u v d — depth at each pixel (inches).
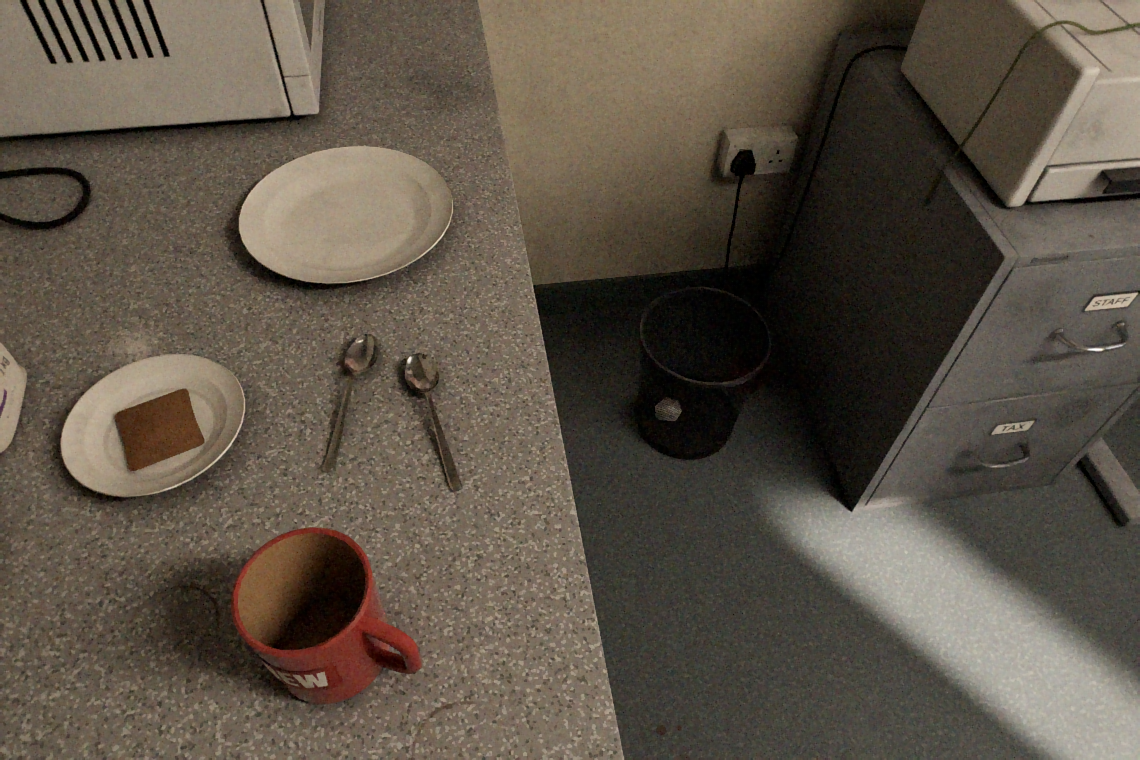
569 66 59.09
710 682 56.97
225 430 25.34
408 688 21.10
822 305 67.01
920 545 64.16
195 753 19.95
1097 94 40.80
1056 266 45.38
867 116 56.69
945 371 51.88
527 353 28.42
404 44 41.17
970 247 46.96
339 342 28.50
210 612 22.23
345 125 36.64
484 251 31.64
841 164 61.18
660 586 61.40
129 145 35.30
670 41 58.82
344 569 21.02
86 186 33.08
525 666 21.55
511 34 56.48
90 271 30.37
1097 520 66.01
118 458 25.07
